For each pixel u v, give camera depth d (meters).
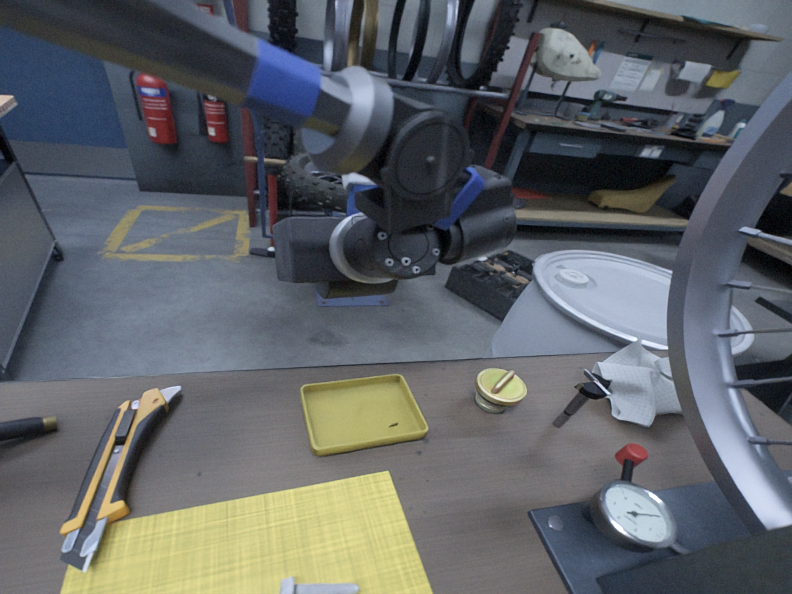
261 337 1.642
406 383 0.424
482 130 2.841
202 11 0.135
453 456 0.376
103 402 0.374
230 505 0.310
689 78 2.733
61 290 1.723
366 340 1.715
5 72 2.271
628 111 2.943
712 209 0.308
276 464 0.345
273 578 0.273
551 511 0.335
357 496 0.329
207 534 0.290
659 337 0.769
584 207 3.072
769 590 0.189
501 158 3.028
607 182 3.372
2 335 1.235
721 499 0.367
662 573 0.242
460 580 0.289
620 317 0.819
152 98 2.198
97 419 0.358
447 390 0.446
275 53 0.151
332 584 0.269
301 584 0.265
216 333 1.626
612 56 2.609
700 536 0.334
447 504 0.336
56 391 0.377
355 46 2.221
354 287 0.344
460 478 0.357
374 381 0.429
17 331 1.331
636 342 0.485
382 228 0.241
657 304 0.884
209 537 0.289
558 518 0.328
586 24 2.444
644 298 0.900
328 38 2.174
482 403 0.426
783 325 2.331
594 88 2.739
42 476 0.311
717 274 0.320
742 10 2.583
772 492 0.287
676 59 2.697
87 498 0.286
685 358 0.331
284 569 0.279
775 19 2.662
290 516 0.309
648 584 0.252
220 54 0.141
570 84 2.689
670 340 0.344
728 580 0.207
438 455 0.374
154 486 0.316
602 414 0.447
